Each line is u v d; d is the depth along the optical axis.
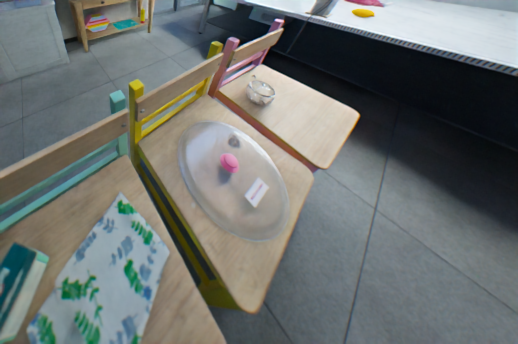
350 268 0.560
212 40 1.913
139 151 0.600
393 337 0.461
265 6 1.335
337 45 1.490
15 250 0.306
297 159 0.584
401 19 1.071
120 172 0.519
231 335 0.464
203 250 0.387
